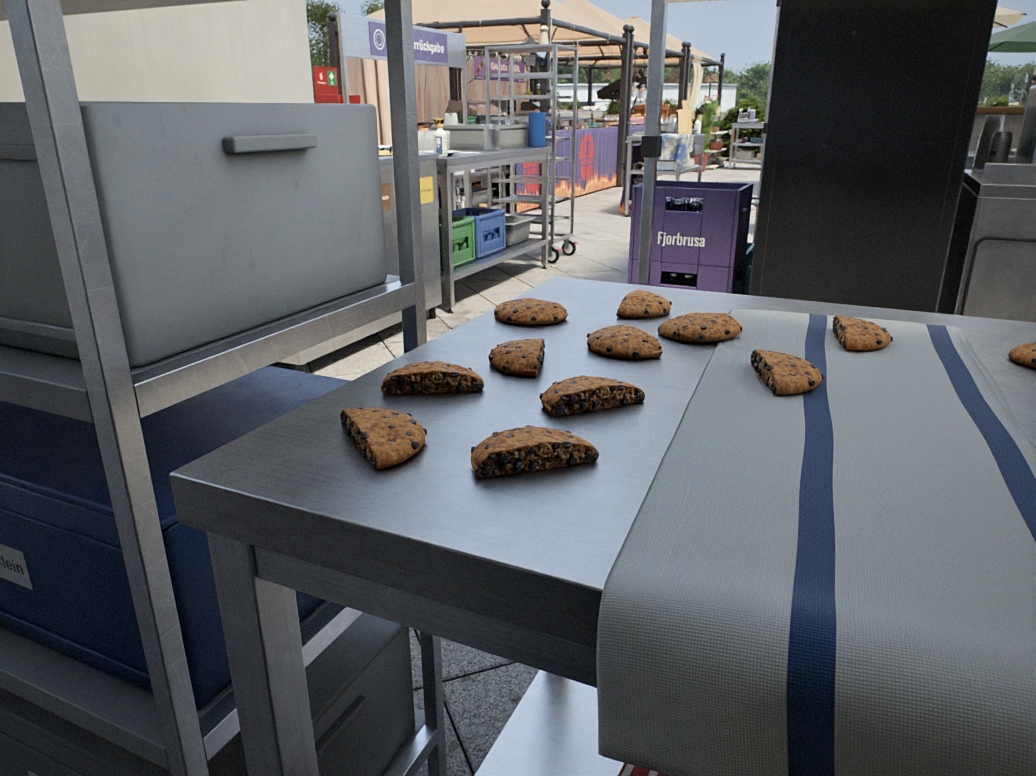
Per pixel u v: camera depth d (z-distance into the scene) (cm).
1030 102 241.8
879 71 228.3
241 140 69.6
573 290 101.5
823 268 253.1
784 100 242.0
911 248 239.9
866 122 234.1
